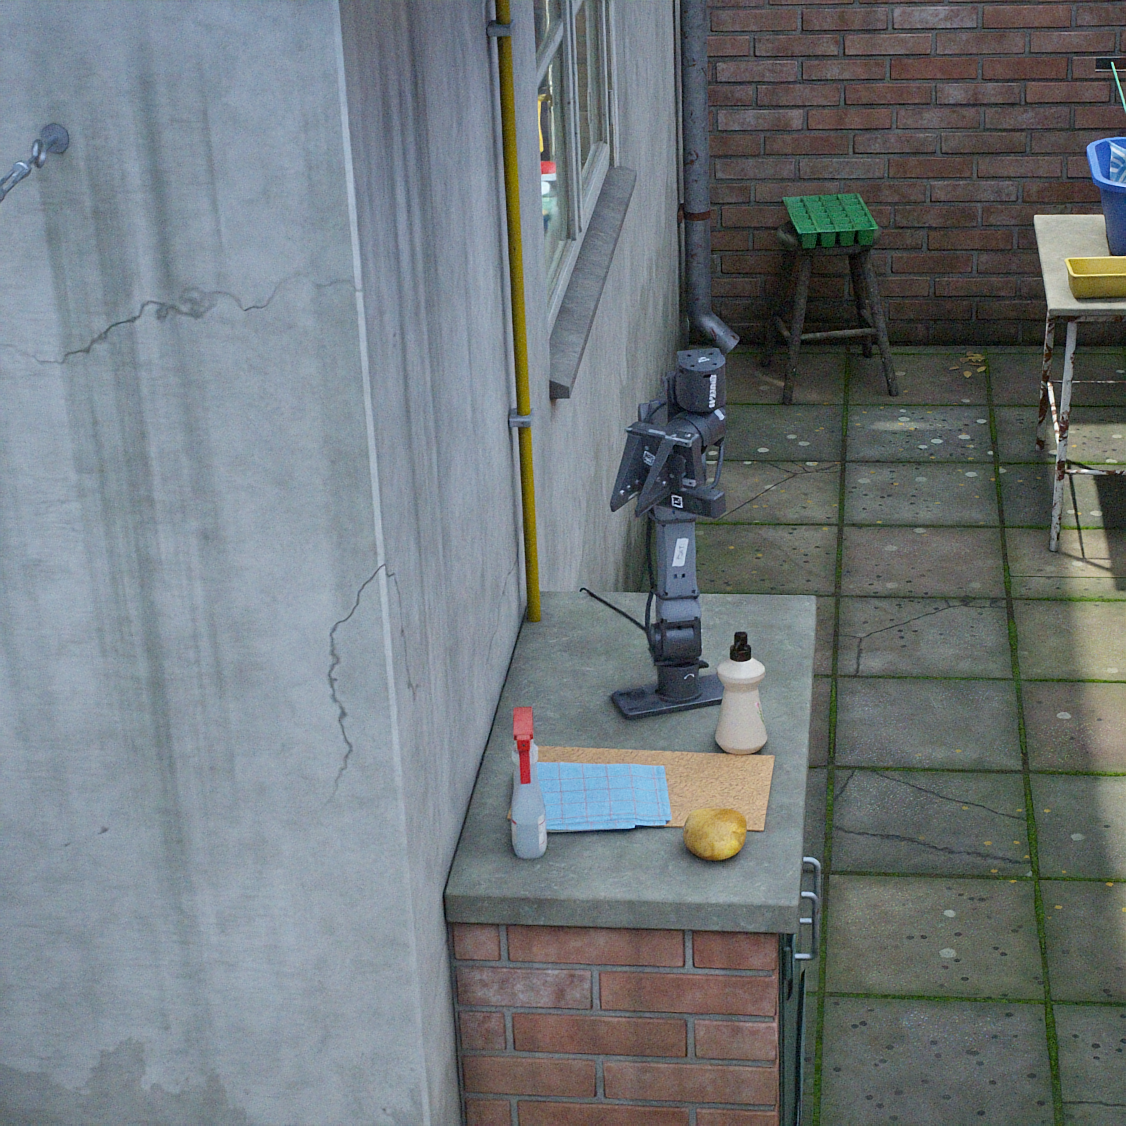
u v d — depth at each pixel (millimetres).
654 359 6268
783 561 6057
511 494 3820
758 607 3941
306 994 3110
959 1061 4256
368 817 2983
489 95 3549
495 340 3637
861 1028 4352
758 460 6623
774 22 6967
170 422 2784
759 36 6990
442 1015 3263
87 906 3091
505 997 3320
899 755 5194
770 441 6732
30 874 3081
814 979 4490
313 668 2901
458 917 3255
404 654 2961
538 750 3556
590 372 4860
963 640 5646
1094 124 6979
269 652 2899
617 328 5357
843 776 5128
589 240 4897
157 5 2575
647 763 3509
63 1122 3249
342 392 2742
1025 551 6051
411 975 3077
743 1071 3326
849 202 7002
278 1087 3180
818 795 5063
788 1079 3591
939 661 5560
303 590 2857
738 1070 3326
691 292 7024
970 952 4545
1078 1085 4183
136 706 2954
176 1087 3200
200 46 2588
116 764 2994
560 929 3262
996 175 7079
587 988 3298
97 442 2806
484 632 3572
